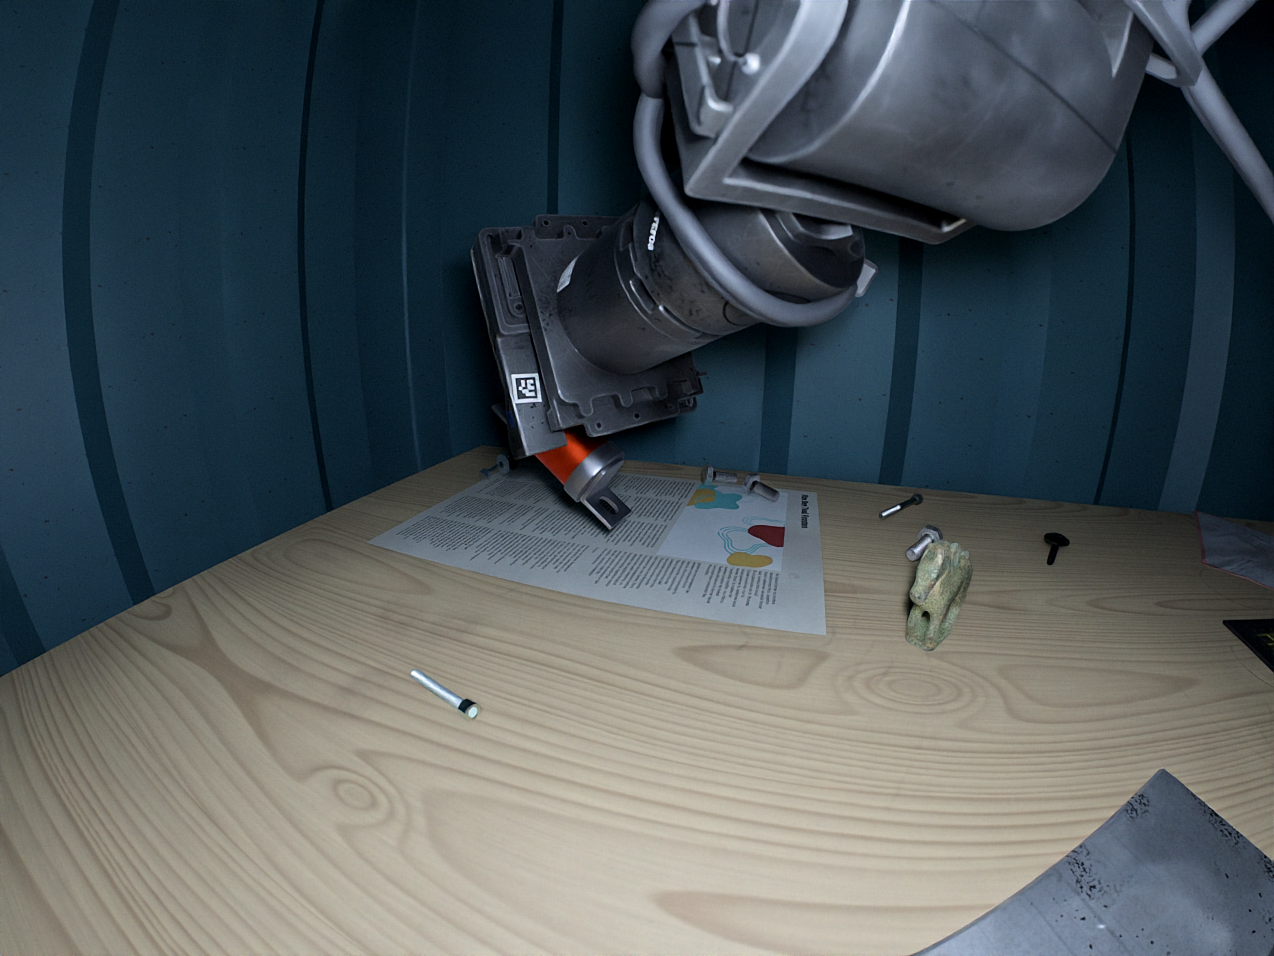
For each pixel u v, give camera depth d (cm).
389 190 54.1
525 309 19.7
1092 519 32.5
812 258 11.4
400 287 57.4
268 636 19.3
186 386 38.4
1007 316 43.1
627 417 20.7
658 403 21.8
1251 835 5.4
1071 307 37.6
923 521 34.2
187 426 39.0
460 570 27.4
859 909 8.9
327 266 54.6
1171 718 11.8
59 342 22.6
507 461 44.4
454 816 12.1
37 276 19.4
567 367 18.7
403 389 61.5
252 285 41.7
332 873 9.2
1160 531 28.8
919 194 7.4
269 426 46.7
